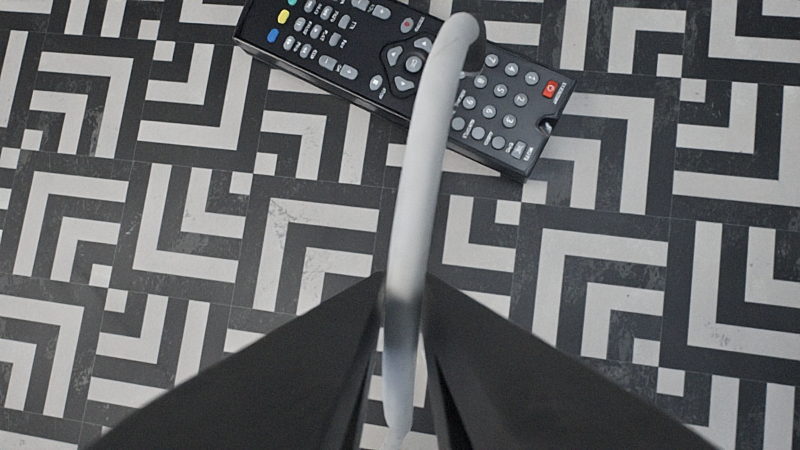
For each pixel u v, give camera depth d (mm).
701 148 249
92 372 272
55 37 300
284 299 264
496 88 242
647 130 253
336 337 72
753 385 233
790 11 252
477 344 72
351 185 267
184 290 271
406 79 249
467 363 68
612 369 241
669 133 251
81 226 283
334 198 268
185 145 281
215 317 268
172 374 267
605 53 260
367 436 251
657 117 253
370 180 267
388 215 263
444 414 84
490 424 58
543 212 254
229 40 286
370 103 250
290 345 69
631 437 52
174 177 280
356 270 262
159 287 273
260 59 275
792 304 235
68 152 290
